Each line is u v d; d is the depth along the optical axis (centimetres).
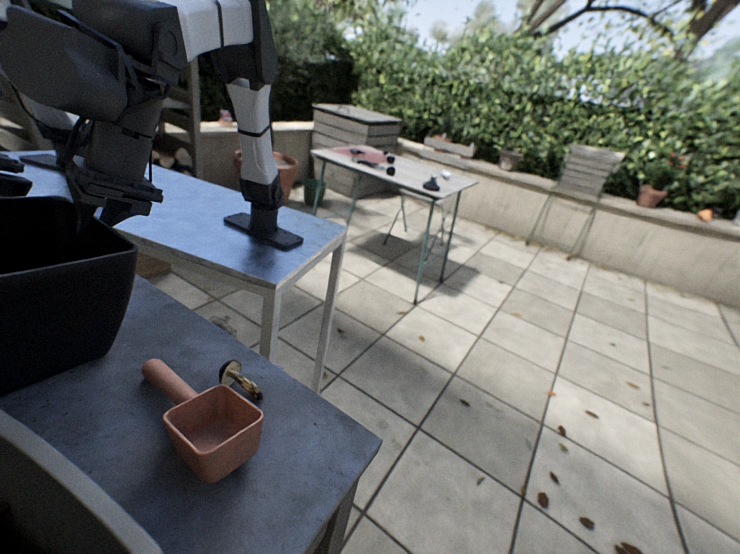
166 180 111.9
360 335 201.7
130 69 41.8
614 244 347.3
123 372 51.4
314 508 40.5
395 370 183.3
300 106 447.1
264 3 61.3
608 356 227.7
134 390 49.2
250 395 51.3
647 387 209.7
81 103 38.5
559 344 229.3
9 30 37.4
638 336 254.5
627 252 344.3
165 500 39.1
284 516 39.4
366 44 458.1
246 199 88.8
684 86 336.0
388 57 452.3
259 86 68.1
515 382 192.2
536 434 166.1
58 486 32.0
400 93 449.8
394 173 217.1
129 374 51.2
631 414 188.9
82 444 42.9
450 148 299.8
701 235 317.7
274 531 38.2
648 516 146.7
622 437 174.9
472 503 134.2
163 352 55.4
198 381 51.9
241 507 39.5
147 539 29.1
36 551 34.2
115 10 42.4
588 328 251.6
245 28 60.3
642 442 175.2
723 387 223.8
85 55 38.7
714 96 329.7
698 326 281.6
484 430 162.3
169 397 45.9
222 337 60.0
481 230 383.8
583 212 352.0
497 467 148.3
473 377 189.4
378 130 381.2
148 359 53.9
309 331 197.0
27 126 190.5
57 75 37.4
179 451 41.3
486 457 151.1
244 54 64.8
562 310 266.6
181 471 41.6
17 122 195.6
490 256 329.1
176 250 79.5
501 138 421.3
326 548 52.2
